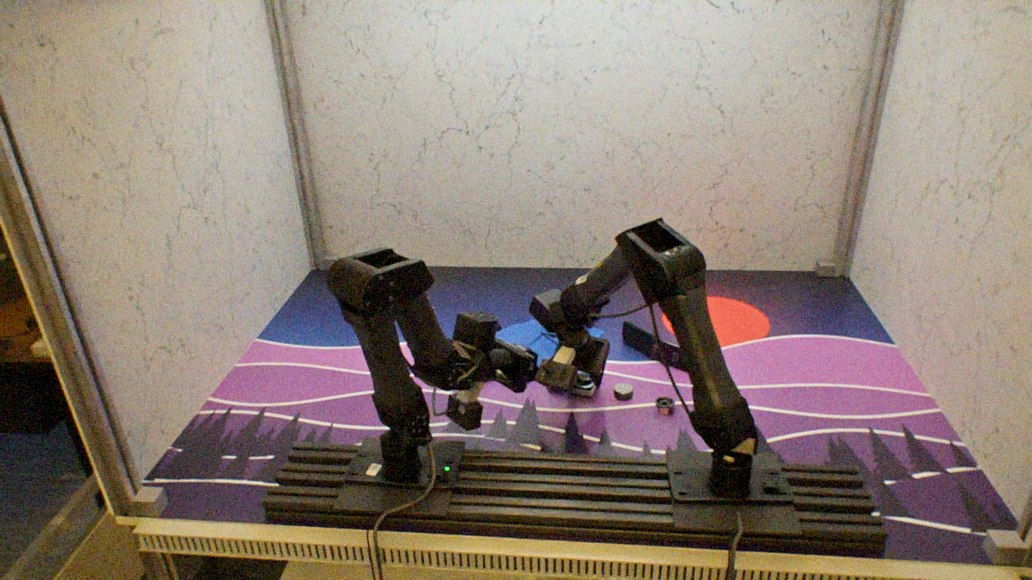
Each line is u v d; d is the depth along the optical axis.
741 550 1.147
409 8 1.806
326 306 1.928
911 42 1.610
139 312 1.324
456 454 1.305
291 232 1.990
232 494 1.302
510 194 2.002
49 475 2.689
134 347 1.311
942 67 1.464
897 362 1.597
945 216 1.439
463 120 1.921
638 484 1.229
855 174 1.837
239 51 1.678
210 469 1.364
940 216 1.460
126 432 1.293
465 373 1.247
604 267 1.237
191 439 1.446
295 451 1.338
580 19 1.775
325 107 1.945
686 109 1.846
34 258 1.035
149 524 1.247
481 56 1.840
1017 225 1.196
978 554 1.123
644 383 1.561
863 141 1.798
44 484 2.646
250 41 1.731
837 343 1.675
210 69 1.553
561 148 1.927
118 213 1.260
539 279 2.025
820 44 1.743
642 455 1.355
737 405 1.140
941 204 1.457
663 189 1.949
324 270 2.129
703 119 1.853
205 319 1.552
